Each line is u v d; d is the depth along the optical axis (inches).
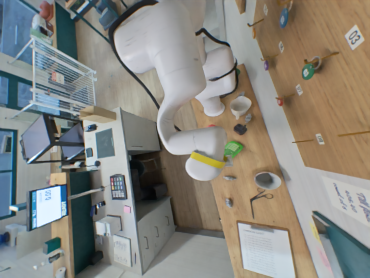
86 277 43.61
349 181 9.46
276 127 20.49
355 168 7.84
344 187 9.98
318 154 10.93
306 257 21.62
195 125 69.05
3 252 64.17
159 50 7.55
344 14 6.08
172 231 62.78
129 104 91.62
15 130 89.50
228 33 35.40
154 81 83.45
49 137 52.13
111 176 48.96
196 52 7.78
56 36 113.58
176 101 9.00
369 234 9.07
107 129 54.37
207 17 38.25
